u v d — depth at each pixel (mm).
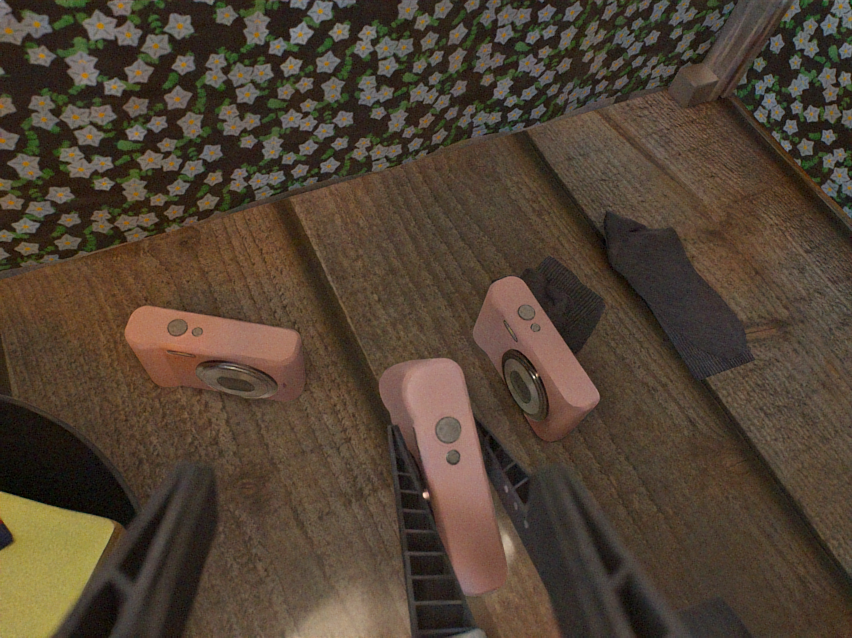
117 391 400
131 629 64
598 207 525
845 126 529
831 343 484
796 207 552
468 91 495
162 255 453
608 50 533
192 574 79
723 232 527
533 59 492
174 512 80
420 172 521
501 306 397
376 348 436
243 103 405
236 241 466
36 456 343
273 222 479
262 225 476
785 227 538
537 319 394
